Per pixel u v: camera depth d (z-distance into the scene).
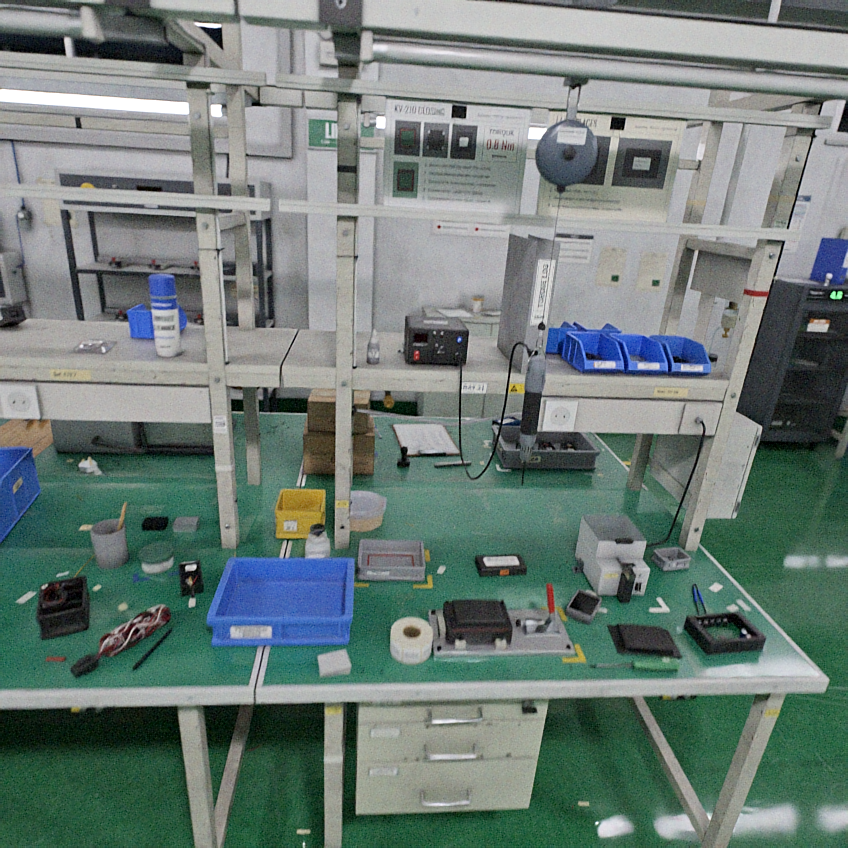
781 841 1.717
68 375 1.357
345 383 1.409
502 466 2.140
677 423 1.524
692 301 4.643
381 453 2.187
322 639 1.245
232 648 1.226
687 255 1.731
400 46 0.887
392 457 2.159
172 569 1.463
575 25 0.881
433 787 1.349
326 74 3.636
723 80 0.937
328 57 3.552
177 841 1.622
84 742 1.889
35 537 1.560
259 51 3.791
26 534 1.571
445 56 0.895
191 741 1.237
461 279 4.439
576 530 1.750
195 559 1.507
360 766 1.306
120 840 1.616
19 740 1.883
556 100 1.199
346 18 0.850
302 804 1.740
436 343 1.441
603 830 1.718
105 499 1.764
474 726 1.286
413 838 1.666
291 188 4.111
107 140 3.871
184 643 1.231
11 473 1.596
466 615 1.263
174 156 3.980
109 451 2.054
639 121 1.236
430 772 1.330
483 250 4.371
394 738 1.281
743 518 3.534
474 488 1.967
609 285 4.541
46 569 1.435
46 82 1.569
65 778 1.773
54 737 1.900
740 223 4.442
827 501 3.812
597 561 1.454
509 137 1.228
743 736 1.405
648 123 1.239
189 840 1.627
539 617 1.354
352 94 1.186
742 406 4.706
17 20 0.838
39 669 1.145
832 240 4.336
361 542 1.544
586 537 1.524
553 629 1.308
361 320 4.228
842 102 4.210
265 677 1.158
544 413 1.476
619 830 1.720
